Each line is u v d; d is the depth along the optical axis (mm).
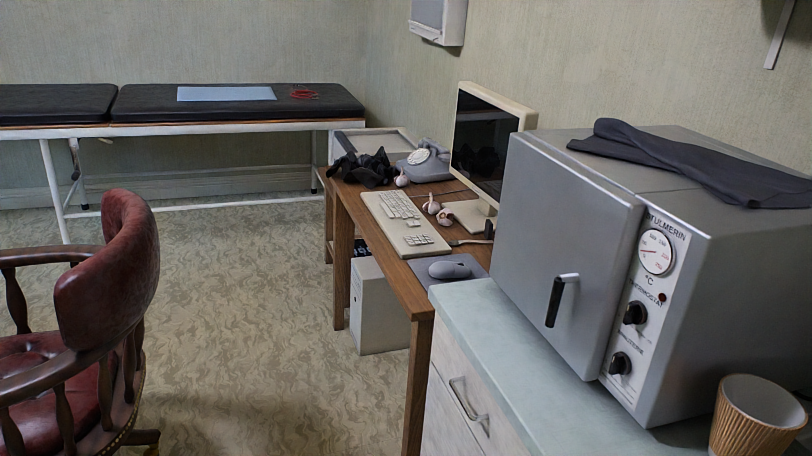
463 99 1746
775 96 1024
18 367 1362
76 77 3065
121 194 1357
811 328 820
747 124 1082
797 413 728
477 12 2086
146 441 1682
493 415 949
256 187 3664
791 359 839
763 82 1044
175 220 3241
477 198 1931
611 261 778
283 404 2000
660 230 719
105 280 1076
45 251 1481
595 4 1464
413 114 2832
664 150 895
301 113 2900
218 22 3181
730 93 1111
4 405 1021
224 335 2327
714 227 680
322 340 2342
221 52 3255
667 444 796
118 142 3282
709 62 1151
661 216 722
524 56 1809
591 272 822
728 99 1117
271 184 3690
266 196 3637
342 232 2201
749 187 801
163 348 2228
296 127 2925
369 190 1930
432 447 1263
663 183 811
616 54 1407
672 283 715
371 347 2260
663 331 737
